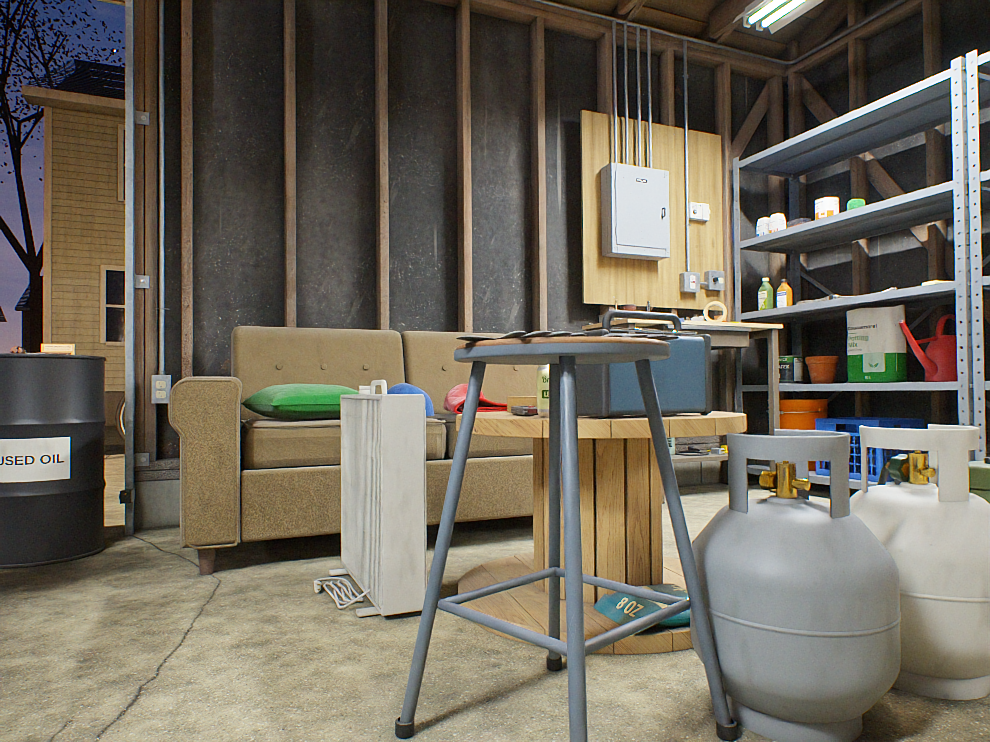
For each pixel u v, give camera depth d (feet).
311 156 9.697
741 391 11.999
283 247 9.523
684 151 11.998
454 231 10.567
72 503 6.942
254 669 4.147
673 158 11.896
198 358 9.038
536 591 5.298
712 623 3.350
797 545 3.159
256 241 9.375
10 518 6.643
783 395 12.909
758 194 13.154
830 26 12.307
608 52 11.461
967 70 8.438
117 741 3.303
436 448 7.356
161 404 8.850
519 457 7.573
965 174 8.501
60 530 6.845
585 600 5.012
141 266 8.534
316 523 6.639
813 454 3.251
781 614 3.088
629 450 5.029
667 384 4.715
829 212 10.601
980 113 10.066
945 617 3.532
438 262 10.450
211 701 3.721
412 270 10.278
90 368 7.164
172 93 8.982
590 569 5.000
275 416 7.140
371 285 10.011
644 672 4.051
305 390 7.115
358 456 5.795
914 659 3.654
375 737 3.316
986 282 8.241
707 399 4.897
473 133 10.732
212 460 6.216
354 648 4.472
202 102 9.129
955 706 3.590
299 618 5.079
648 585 4.912
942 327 9.460
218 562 6.793
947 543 3.563
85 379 7.096
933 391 10.430
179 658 4.332
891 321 9.907
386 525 4.992
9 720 3.529
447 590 5.760
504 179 10.936
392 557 5.005
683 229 11.952
